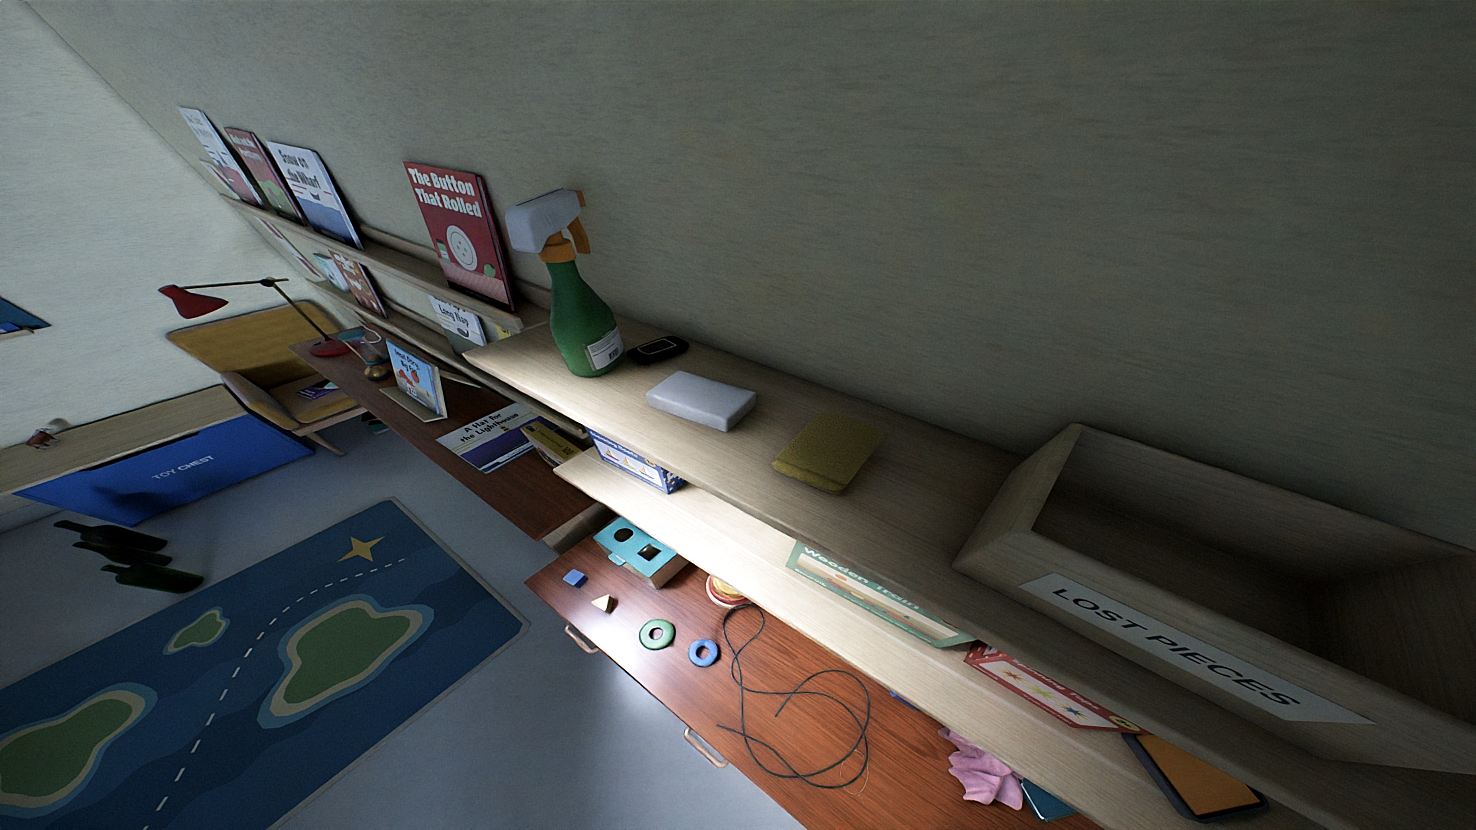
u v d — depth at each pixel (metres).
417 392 1.364
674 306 0.529
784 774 0.730
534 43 0.367
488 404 1.411
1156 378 0.281
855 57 0.249
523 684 1.448
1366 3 0.154
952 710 0.496
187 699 1.402
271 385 2.224
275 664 1.487
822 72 0.263
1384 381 0.221
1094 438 0.299
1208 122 0.193
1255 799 0.426
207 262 1.885
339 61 0.559
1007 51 0.213
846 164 0.294
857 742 0.762
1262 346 0.239
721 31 0.279
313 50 0.575
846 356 0.425
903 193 0.287
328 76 0.602
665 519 0.709
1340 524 0.246
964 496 0.349
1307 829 0.419
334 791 1.227
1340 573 0.265
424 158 0.615
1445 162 0.167
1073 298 0.275
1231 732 0.223
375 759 1.285
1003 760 0.461
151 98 1.275
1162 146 0.206
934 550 0.309
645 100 0.346
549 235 0.352
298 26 0.554
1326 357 0.227
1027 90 0.219
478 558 1.827
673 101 0.333
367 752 1.295
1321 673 0.179
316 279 1.937
